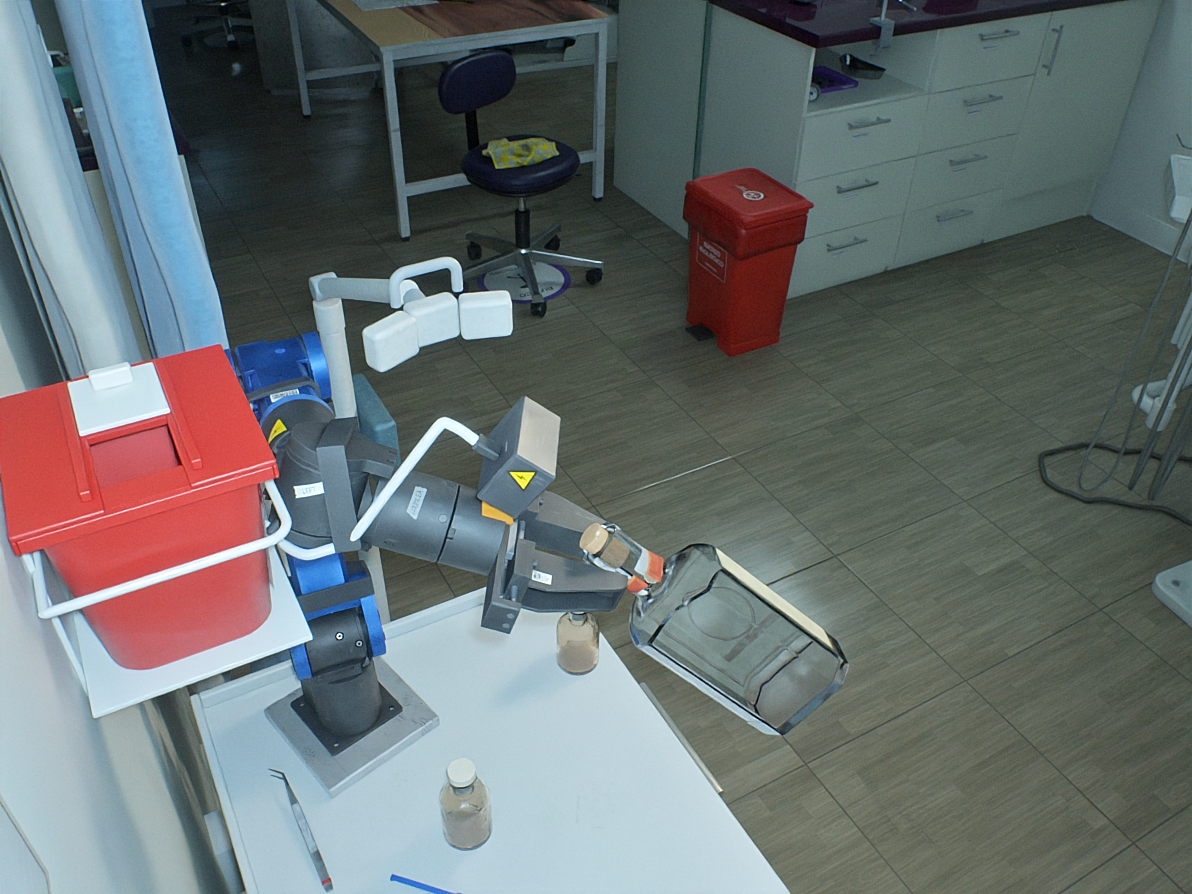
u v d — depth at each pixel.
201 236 2.430
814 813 1.966
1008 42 3.350
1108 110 3.815
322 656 0.989
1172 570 2.464
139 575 0.575
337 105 5.036
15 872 0.329
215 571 0.602
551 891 0.955
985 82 3.402
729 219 2.979
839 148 3.241
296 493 0.664
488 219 4.028
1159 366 3.258
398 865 0.973
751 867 0.978
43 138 0.784
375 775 1.052
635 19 3.784
